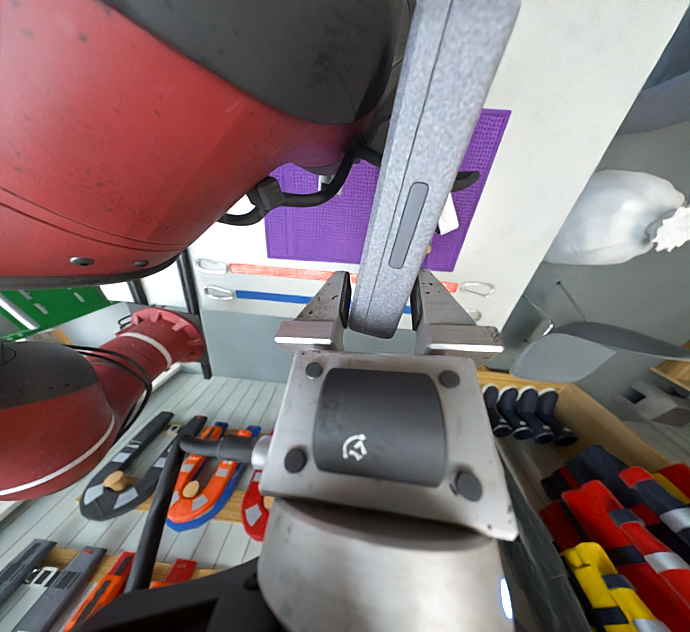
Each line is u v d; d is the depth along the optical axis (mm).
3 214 60
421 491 50
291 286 513
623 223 739
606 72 296
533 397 1548
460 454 54
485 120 330
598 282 1261
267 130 64
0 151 51
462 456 53
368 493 51
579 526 893
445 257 445
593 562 716
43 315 937
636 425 1831
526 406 1566
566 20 276
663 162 958
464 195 384
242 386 1910
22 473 248
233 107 54
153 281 537
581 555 754
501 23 51
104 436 322
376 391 54
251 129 61
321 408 52
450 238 425
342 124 82
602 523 818
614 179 778
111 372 418
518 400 1628
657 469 1070
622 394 1713
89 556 906
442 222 350
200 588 51
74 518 1067
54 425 248
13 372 220
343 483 53
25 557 888
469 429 57
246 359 1854
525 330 1474
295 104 57
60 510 1091
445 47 55
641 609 595
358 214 415
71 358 268
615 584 643
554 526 987
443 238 426
